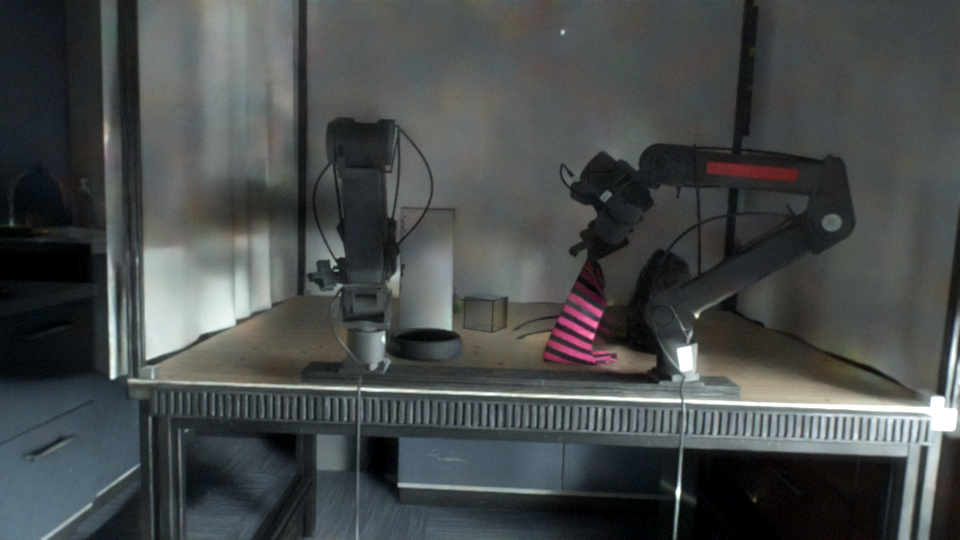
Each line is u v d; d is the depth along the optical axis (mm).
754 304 1672
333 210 1803
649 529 2004
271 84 1584
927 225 1025
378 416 912
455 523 1997
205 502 2074
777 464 1811
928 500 963
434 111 1782
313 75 1770
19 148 2263
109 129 905
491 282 1837
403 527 1961
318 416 912
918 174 1071
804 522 1646
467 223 1831
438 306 1328
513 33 1751
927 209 1030
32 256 1786
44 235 2200
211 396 910
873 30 1200
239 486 2197
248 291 1454
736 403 937
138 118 908
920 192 1062
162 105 1049
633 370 1099
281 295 1701
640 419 910
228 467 2347
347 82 1774
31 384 1564
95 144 2527
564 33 1763
